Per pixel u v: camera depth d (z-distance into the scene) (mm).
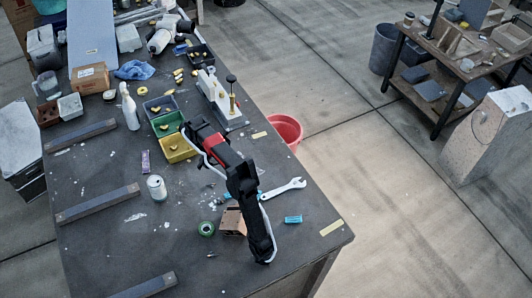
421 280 2142
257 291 1236
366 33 4025
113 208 1388
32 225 2263
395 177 2686
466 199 2564
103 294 1154
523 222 2423
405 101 3270
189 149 1585
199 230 1327
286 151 1620
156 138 1639
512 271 2157
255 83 3329
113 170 1510
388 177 2684
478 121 2267
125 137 1636
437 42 2588
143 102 1794
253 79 3365
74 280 1175
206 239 1326
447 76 3276
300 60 3595
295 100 3199
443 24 2494
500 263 2202
